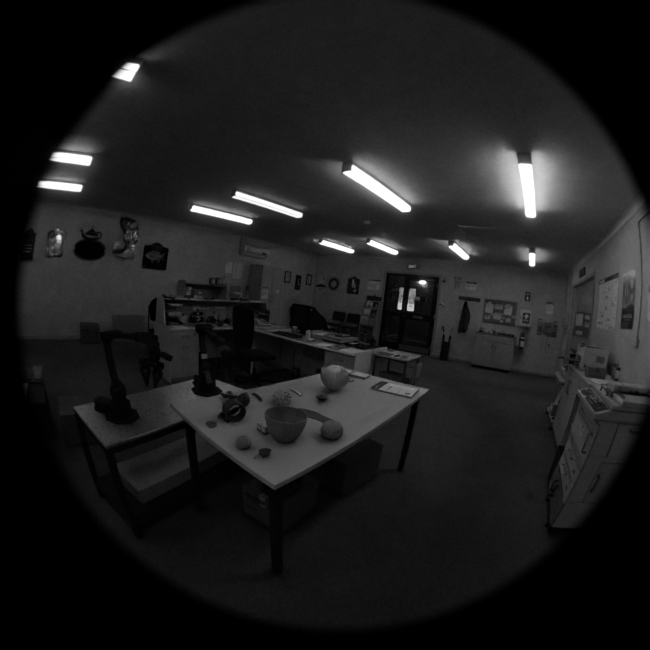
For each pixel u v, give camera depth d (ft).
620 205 5.433
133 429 3.481
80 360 10.133
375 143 6.907
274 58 3.613
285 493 4.576
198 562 2.942
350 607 2.557
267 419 3.669
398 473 6.966
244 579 2.873
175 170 9.050
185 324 12.245
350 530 4.606
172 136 6.342
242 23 2.544
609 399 3.601
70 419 4.457
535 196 7.667
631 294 5.768
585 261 12.637
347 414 5.092
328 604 2.604
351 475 5.913
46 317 10.944
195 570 2.729
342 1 2.169
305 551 3.866
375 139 6.681
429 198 10.562
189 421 3.782
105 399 3.752
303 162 8.662
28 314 9.654
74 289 12.699
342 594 2.854
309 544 4.077
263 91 4.715
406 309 27.013
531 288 20.462
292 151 7.855
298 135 6.814
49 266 10.800
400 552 3.940
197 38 2.682
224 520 4.277
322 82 4.412
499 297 22.100
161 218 17.426
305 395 5.837
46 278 10.710
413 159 7.504
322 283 32.366
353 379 7.432
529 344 20.479
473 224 12.766
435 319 25.281
